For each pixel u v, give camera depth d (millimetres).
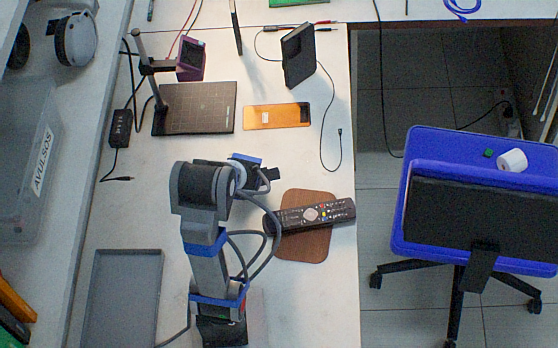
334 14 1818
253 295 1376
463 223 1437
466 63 2678
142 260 1449
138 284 1418
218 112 1649
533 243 1446
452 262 1732
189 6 1887
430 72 2667
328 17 1814
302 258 1421
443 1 1810
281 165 1560
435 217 1442
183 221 1055
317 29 1780
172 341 1345
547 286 2125
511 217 1364
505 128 2442
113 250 1450
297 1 1838
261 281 1403
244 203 1512
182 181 1037
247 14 1847
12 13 708
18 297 763
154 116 1660
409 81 2650
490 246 1497
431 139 1927
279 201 1507
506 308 2099
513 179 1290
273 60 1739
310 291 1381
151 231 1492
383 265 2122
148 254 1456
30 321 802
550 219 1334
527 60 2357
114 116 1647
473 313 2101
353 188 1509
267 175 1436
